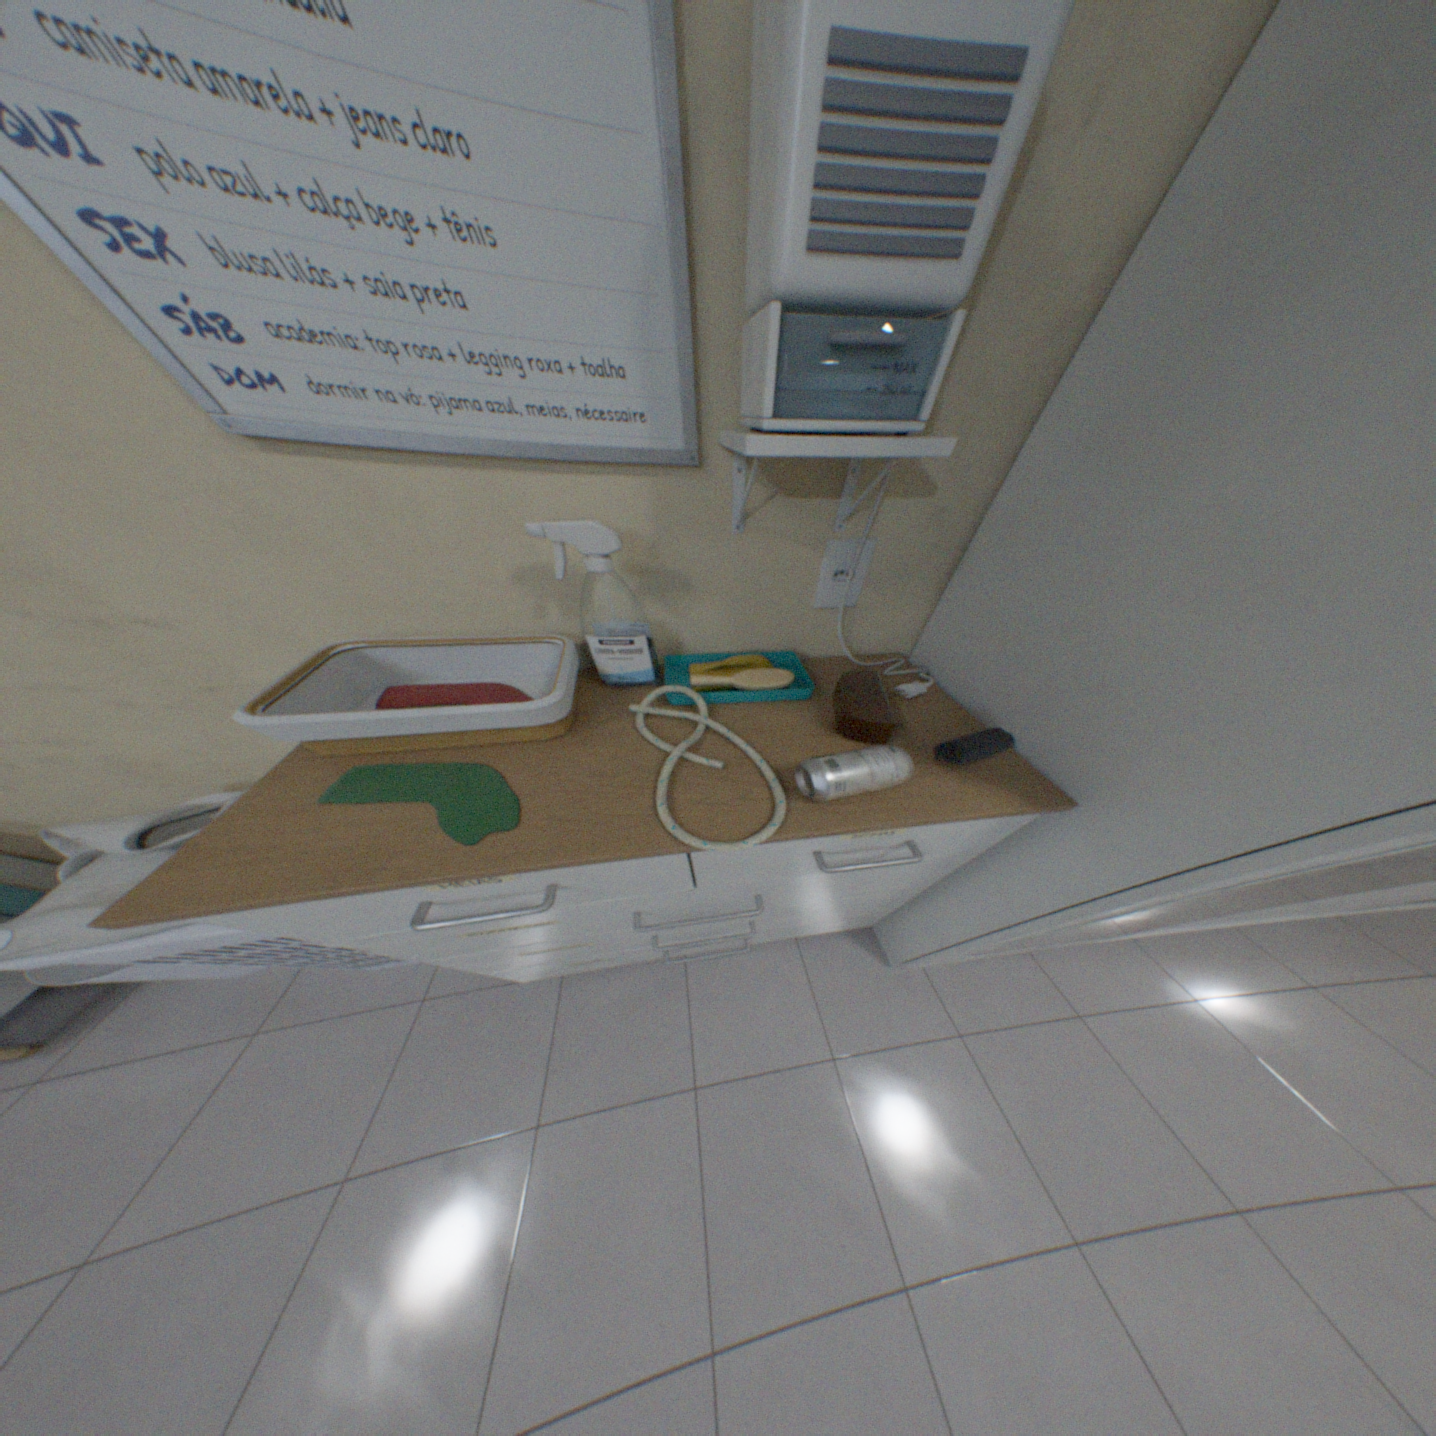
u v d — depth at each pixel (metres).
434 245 0.339
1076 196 0.379
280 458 0.427
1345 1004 1.057
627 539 0.526
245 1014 0.964
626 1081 0.871
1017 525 0.516
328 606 0.548
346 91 0.300
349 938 0.488
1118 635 0.420
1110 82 0.347
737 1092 0.862
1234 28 0.346
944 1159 0.807
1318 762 0.312
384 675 0.599
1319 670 0.306
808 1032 0.943
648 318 0.377
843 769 0.407
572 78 0.304
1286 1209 0.802
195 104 0.300
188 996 0.994
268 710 0.448
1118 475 0.410
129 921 0.336
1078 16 0.328
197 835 0.395
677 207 0.338
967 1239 0.744
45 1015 0.976
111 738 0.684
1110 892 0.467
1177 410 0.368
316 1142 0.813
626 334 0.382
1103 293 0.425
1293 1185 0.824
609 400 0.412
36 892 0.874
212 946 0.655
